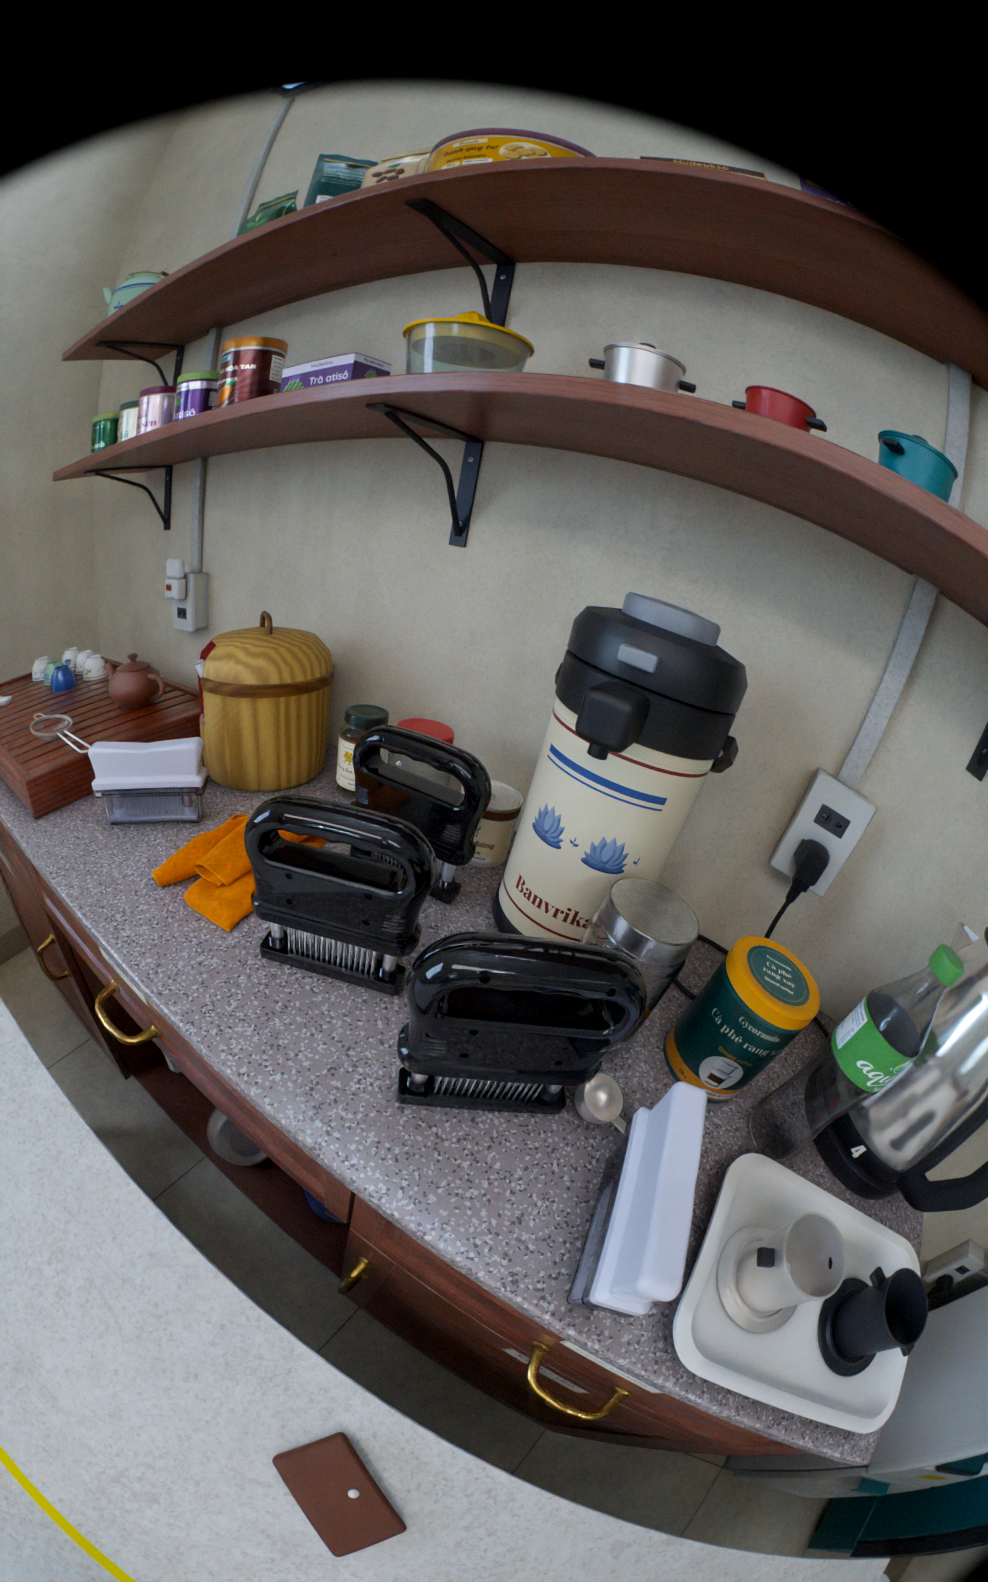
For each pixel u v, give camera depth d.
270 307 0.384
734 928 0.577
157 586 0.913
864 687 0.346
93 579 1.042
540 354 0.321
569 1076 0.347
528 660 0.576
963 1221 0.438
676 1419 0.312
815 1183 0.357
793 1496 0.478
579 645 0.353
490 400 0.270
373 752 0.527
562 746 0.403
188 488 0.713
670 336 0.232
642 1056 0.452
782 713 0.421
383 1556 0.196
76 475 0.607
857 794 0.379
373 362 0.348
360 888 0.392
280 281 0.300
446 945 0.294
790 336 0.154
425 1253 0.389
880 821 0.397
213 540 0.755
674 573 0.414
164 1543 0.173
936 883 0.372
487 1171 0.360
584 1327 0.276
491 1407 0.778
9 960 1.432
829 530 0.280
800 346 0.156
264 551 0.709
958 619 0.234
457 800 0.502
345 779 0.692
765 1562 0.131
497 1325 0.398
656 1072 0.440
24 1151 0.400
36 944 1.142
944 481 0.120
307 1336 0.864
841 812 0.396
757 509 0.318
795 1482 0.412
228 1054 0.404
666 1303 0.287
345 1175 0.347
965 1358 0.275
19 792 0.602
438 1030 0.316
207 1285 0.356
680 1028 0.437
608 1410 0.310
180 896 0.529
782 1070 0.453
